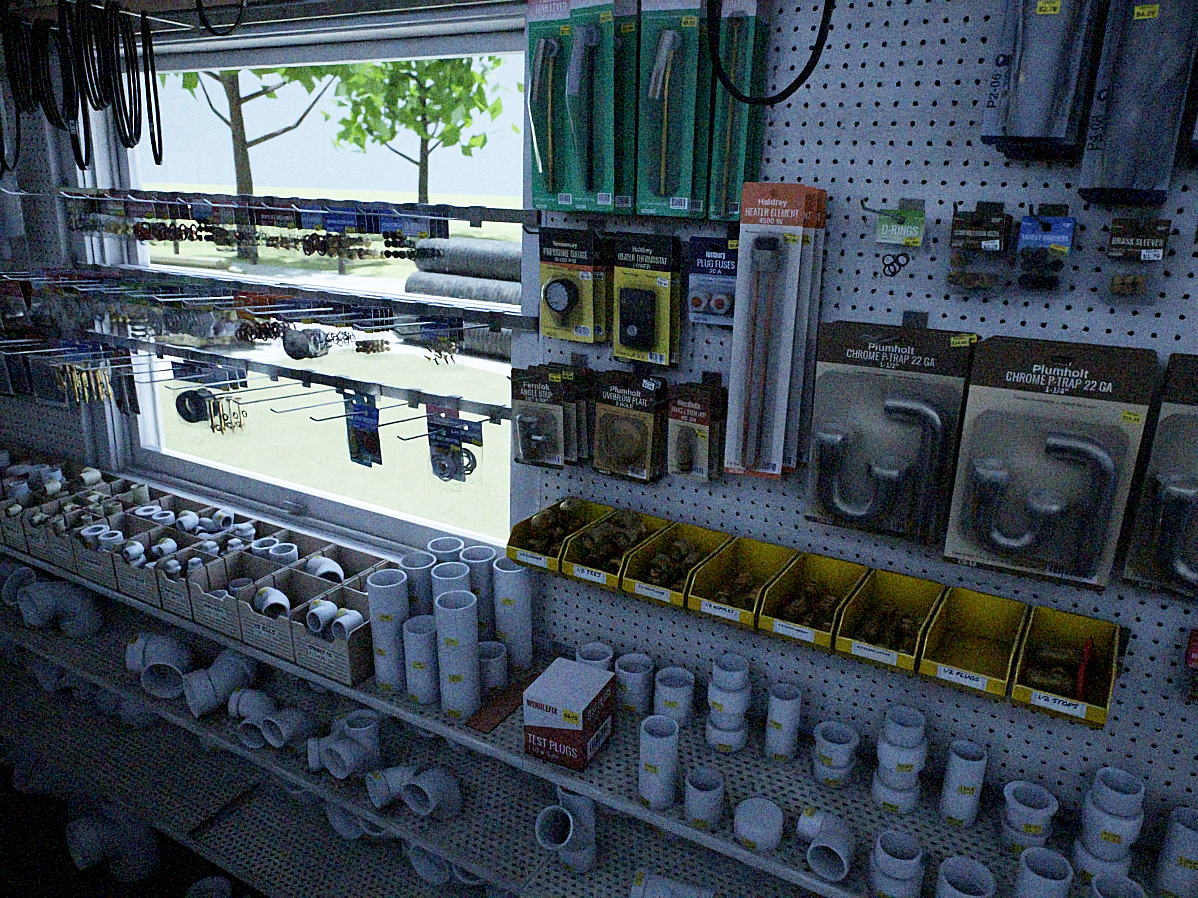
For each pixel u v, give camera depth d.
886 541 1.366
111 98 1.673
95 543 2.054
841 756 1.394
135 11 1.964
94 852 2.332
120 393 2.216
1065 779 1.308
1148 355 1.050
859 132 1.256
